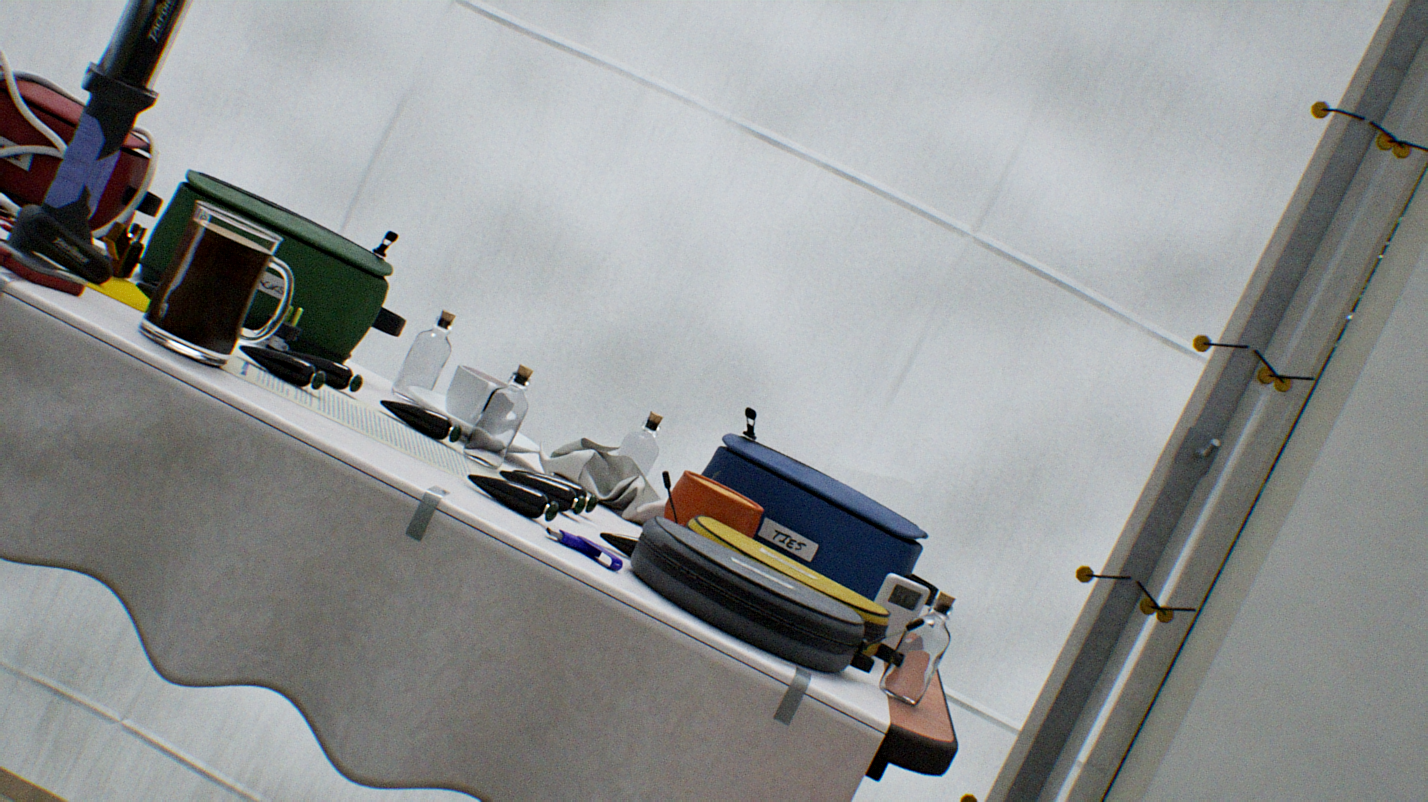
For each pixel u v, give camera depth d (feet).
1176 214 8.536
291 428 6.272
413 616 6.252
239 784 8.806
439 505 6.251
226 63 8.732
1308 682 8.559
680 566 6.388
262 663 6.282
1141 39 8.536
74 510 6.284
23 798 8.854
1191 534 8.569
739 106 8.633
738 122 8.633
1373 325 8.511
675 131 8.651
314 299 7.692
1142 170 8.539
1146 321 8.556
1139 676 8.592
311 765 8.788
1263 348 8.524
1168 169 8.532
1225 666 8.577
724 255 8.642
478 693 6.249
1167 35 8.528
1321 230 8.495
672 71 8.642
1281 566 8.554
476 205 8.697
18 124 7.799
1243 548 8.560
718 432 8.663
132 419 6.274
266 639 6.273
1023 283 8.579
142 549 6.333
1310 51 8.495
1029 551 8.605
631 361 8.676
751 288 8.641
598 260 8.678
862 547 7.625
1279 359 8.530
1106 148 8.549
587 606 6.231
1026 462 8.594
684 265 8.655
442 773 6.253
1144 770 8.605
